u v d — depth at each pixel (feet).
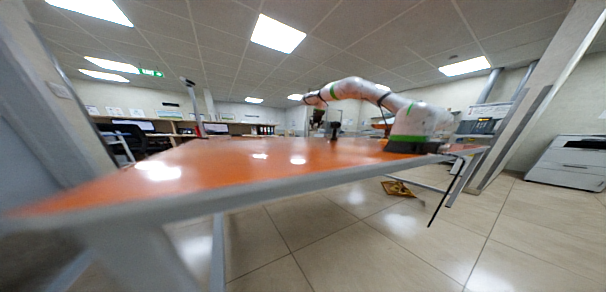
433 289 2.090
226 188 0.578
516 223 3.759
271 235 3.056
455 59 7.430
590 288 2.174
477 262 2.560
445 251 2.780
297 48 6.888
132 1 4.566
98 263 2.320
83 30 6.061
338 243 2.895
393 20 4.998
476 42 6.018
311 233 3.153
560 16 4.619
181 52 7.599
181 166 0.835
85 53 8.036
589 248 2.974
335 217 3.770
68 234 2.269
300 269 2.329
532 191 6.046
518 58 7.148
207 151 1.392
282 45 6.674
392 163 1.236
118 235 0.482
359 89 2.196
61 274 2.079
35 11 5.105
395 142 1.717
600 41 5.729
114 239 0.481
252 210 3.972
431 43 6.191
